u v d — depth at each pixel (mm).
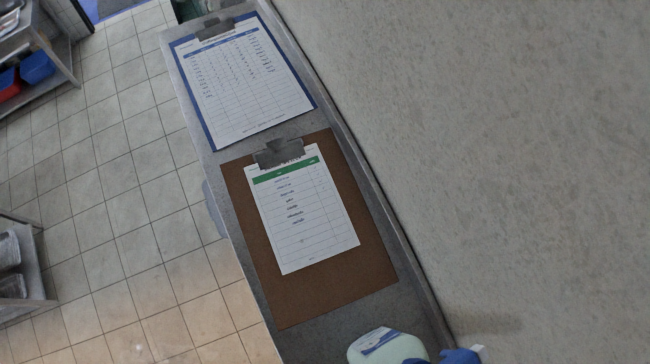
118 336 1959
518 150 245
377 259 566
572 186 200
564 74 174
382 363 371
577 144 184
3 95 2218
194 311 2023
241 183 605
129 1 2845
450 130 329
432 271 494
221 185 607
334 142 631
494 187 293
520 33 194
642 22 106
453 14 250
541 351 283
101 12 2812
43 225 2172
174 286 2068
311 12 533
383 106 448
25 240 1935
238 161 618
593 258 196
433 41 292
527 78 207
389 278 556
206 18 733
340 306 542
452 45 270
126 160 2328
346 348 524
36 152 2352
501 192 286
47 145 2370
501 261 318
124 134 2392
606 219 176
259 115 647
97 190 2257
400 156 461
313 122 647
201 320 2007
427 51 308
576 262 215
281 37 703
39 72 2253
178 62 689
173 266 2107
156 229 2178
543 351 280
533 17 177
